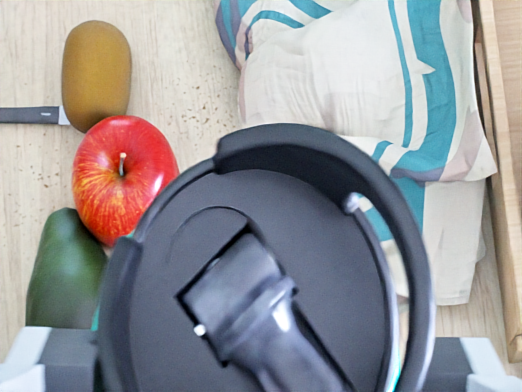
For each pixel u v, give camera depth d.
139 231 0.202
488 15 0.741
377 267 0.204
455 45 0.748
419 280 0.176
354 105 0.725
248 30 0.751
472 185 0.742
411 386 0.171
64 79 0.763
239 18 0.757
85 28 0.766
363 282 0.203
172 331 0.200
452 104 0.743
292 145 0.193
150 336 0.199
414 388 0.171
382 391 0.199
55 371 0.178
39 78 0.812
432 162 0.710
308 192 0.206
